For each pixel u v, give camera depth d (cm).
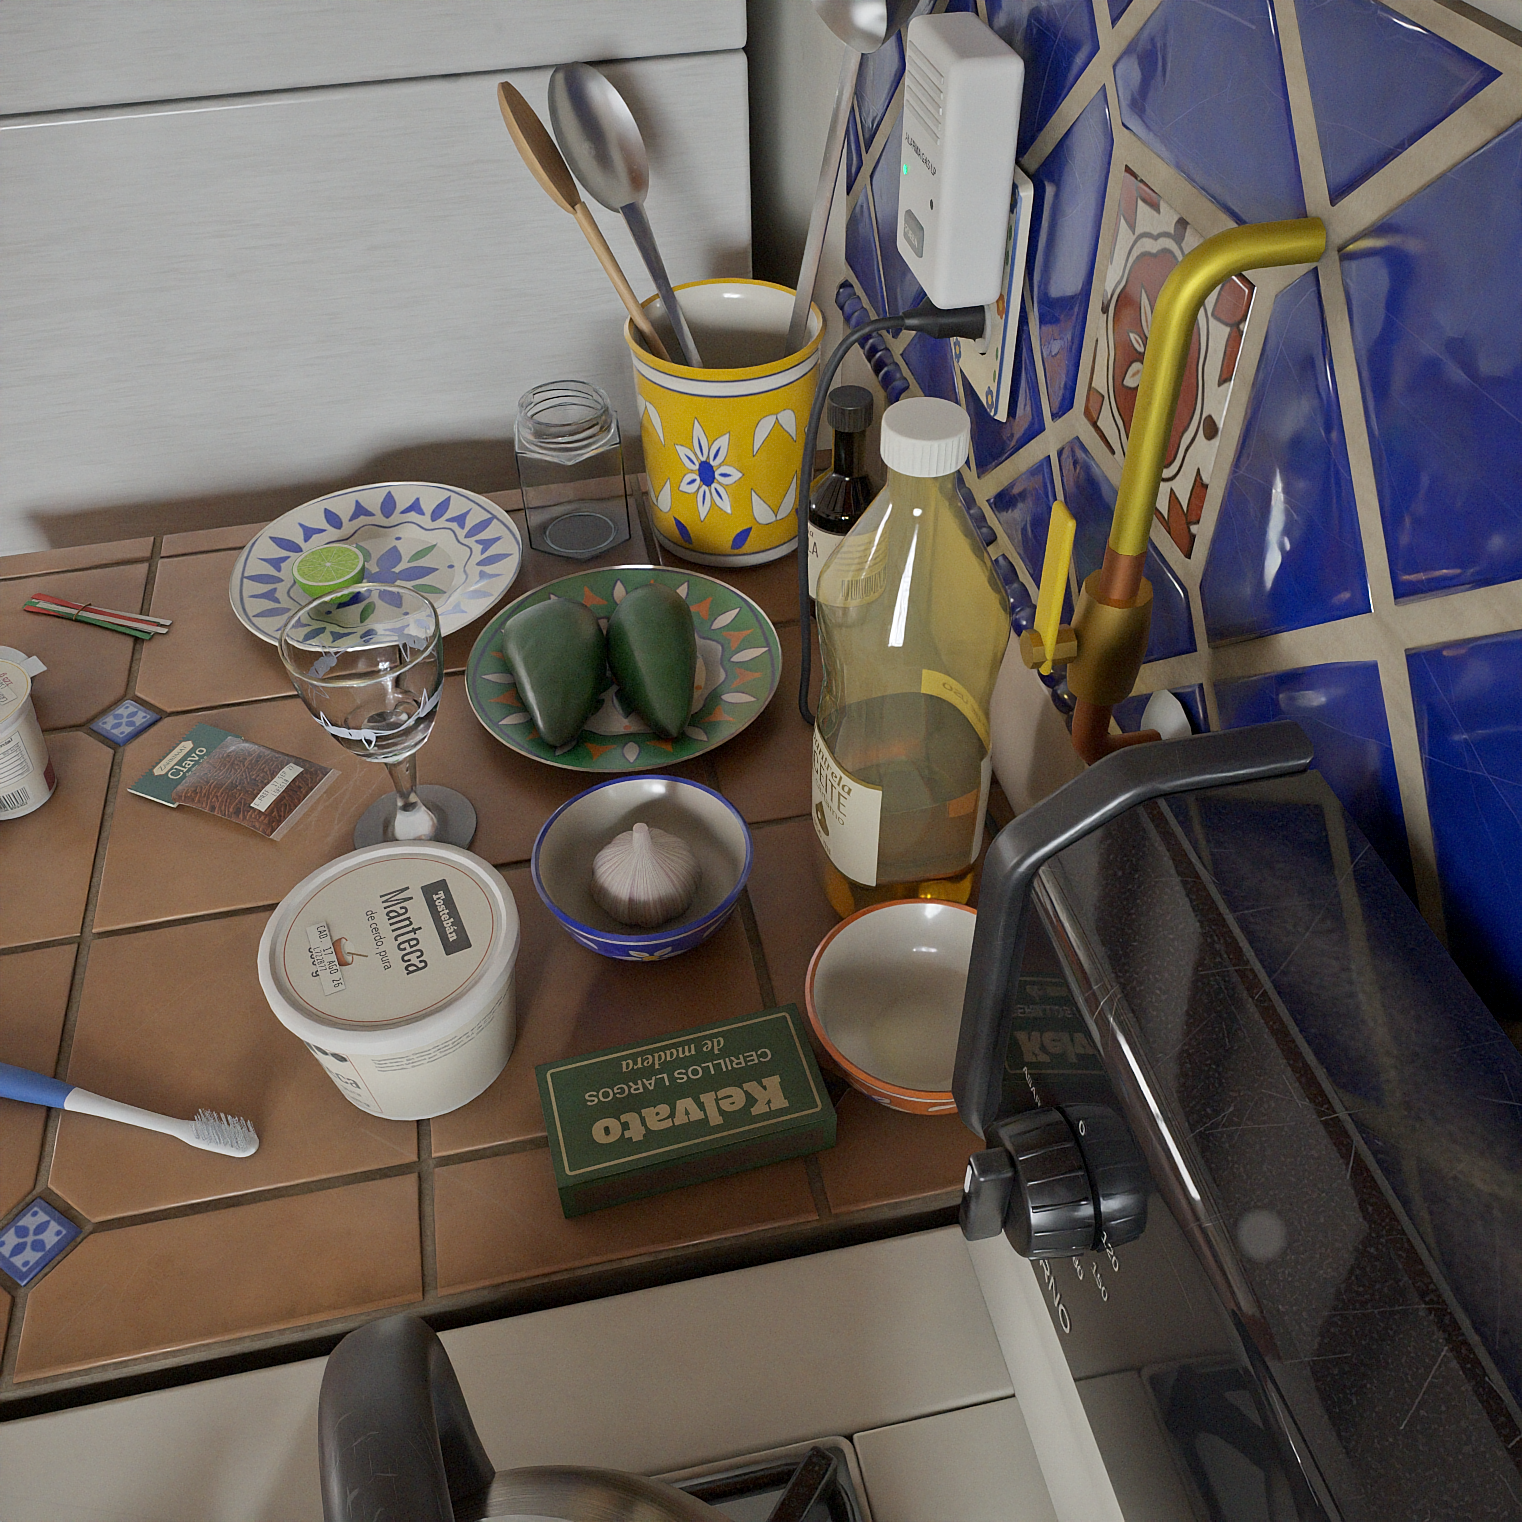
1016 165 58.9
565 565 92.4
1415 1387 27.7
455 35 87.3
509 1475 40.0
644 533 95.2
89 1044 65.5
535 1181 60.0
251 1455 52.5
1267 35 39.8
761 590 89.9
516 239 97.1
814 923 69.9
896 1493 51.1
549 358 103.8
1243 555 45.7
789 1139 59.3
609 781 71.1
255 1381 54.5
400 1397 30.3
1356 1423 27.9
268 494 106.7
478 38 87.7
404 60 87.7
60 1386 54.6
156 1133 62.0
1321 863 36.8
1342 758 42.0
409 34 86.7
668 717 77.0
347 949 59.1
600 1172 57.3
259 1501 51.3
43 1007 67.1
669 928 68.9
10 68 83.4
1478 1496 26.1
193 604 90.0
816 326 84.7
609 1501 38.6
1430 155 34.0
